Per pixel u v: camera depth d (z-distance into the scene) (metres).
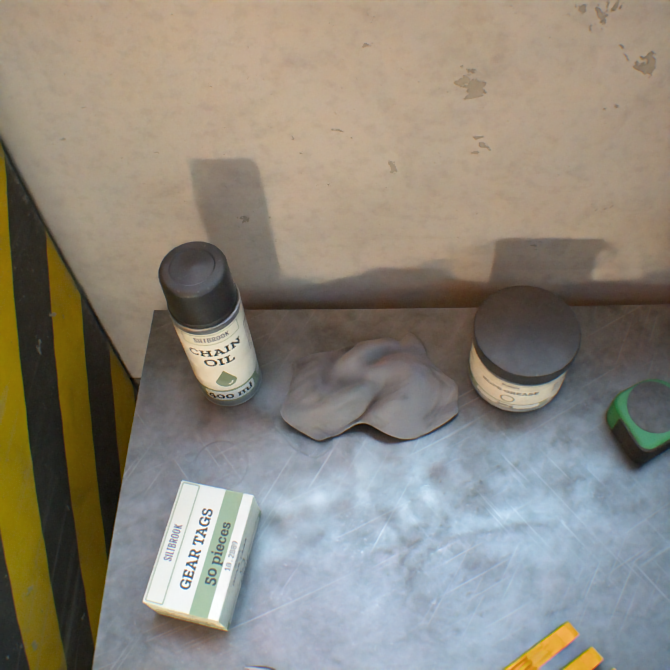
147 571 0.664
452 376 0.756
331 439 0.729
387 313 0.812
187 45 0.596
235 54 0.601
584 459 0.682
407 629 0.606
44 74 0.627
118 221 0.787
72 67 0.620
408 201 0.733
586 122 0.629
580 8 0.535
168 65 0.614
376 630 0.609
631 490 0.655
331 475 0.706
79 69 0.621
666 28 0.538
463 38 0.571
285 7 0.561
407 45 0.582
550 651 0.571
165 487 0.715
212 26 0.579
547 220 0.740
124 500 0.710
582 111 0.620
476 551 0.642
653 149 0.646
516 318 0.697
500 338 0.686
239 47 0.595
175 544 0.628
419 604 0.619
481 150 0.669
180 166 0.714
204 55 0.604
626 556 0.617
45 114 0.666
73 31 0.588
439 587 0.626
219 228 0.786
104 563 0.923
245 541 0.641
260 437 0.738
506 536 0.647
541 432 0.706
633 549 0.619
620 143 0.645
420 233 0.771
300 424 0.730
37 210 0.780
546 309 0.699
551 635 0.577
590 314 0.781
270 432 0.741
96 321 0.941
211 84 0.629
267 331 0.815
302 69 0.610
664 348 0.743
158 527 0.690
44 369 0.778
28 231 0.746
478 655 0.583
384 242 0.787
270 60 0.604
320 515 0.682
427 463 0.702
